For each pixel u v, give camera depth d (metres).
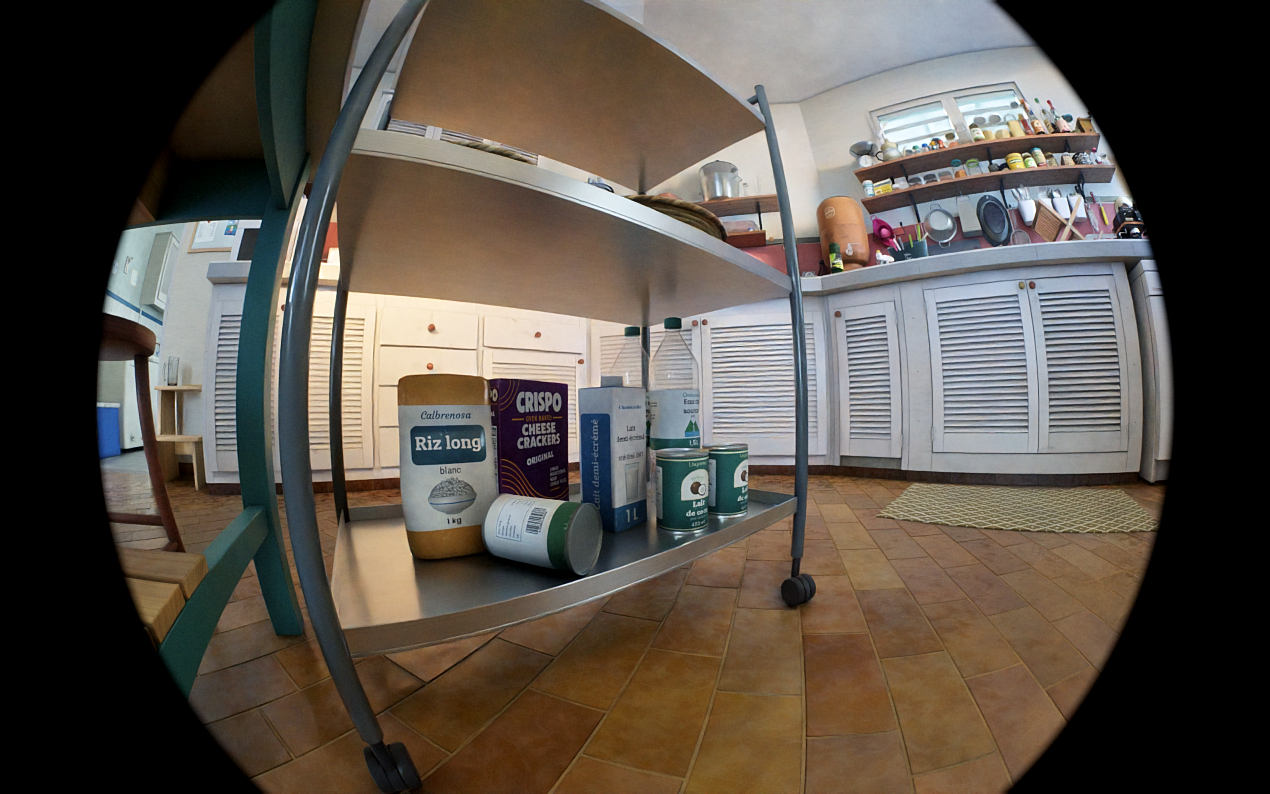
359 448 1.295
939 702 0.236
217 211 0.276
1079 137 0.564
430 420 0.387
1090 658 0.126
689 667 0.415
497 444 0.478
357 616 0.226
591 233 0.375
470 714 0.302
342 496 0.453
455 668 0.383
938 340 1.230
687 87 0.497
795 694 0.333
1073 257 0.657
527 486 0.519
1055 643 0.204
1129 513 0.338
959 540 0.662
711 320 1.827
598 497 0.509
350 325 1.277
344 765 0.164
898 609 0.464
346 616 0.221
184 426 0.973
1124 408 0.530
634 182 0.817
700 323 1.852
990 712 0.177
